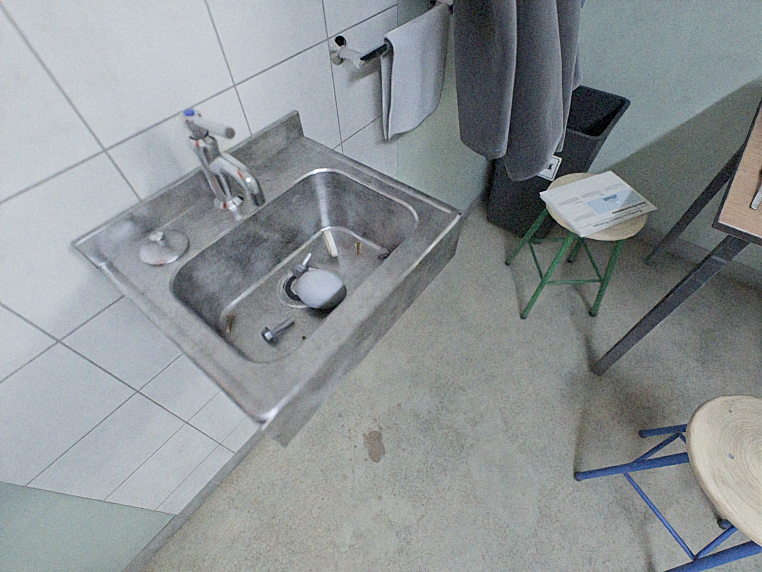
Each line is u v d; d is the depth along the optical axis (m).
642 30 1.207
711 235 1.473
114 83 0.432
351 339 0.450
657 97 1.296
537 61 0.605
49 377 0.544
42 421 0.569
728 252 0.782
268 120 0.624
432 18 0.719
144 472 0.819
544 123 0.674
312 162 0.642
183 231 0.551
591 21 1.275
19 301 0.465
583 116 1.440
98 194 0.476
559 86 0.666
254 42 0.540
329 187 0.655
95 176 0.464
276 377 0.410
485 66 0.623
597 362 1.286
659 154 1.404
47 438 0.590
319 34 0.620
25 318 0.480
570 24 0.646
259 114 0.605
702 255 1.540
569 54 0.679
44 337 0.510
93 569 0.852
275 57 0.578
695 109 1.252
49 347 0.522
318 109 0.700
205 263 0.544
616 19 1.230
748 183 0.772
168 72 0.471
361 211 0.654
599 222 1.093
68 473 0.656
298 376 0.408
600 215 1.110
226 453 1.065
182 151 0.535
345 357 0.463
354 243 0.691
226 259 0.571
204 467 1.008
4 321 0.463
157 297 0.480
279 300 0.619
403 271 0.491
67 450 0.631
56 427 0.593
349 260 0.667
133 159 0.489
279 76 0.600
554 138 0.719
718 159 1.301
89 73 0.410
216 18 0.484
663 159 1.407
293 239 0.666
